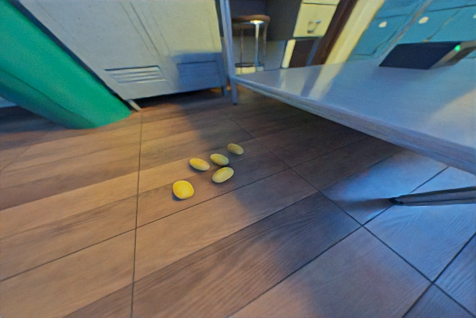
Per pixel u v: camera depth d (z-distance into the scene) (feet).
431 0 2.668
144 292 0.734
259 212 1.059
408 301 0.673
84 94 2.005
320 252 0.843
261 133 1.997
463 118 0.828
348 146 1.672
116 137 2.067
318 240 0.895
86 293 0.740
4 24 1.330
